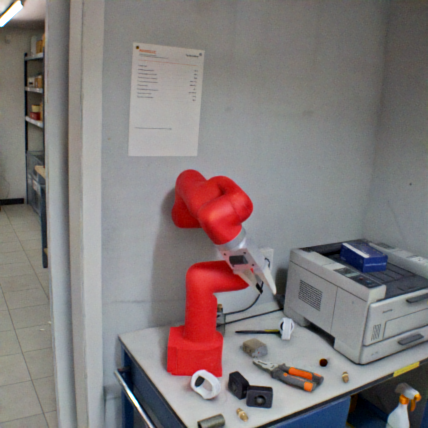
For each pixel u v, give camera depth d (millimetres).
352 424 1608
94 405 1376
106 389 1397
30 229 4962
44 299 3389
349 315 1259
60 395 1487
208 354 1157
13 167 5803
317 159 1606
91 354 1332
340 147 1648
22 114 5708
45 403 2260
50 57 1237
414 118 1579
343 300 1277
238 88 1383
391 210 1696
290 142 1529
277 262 1624
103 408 1395
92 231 1248
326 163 1631
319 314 1367
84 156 1190
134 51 1198
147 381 1241
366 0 1555
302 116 1529
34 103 5750
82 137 1177
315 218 1666
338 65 1557
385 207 1719
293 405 1068
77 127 1196
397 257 1473
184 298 1463
